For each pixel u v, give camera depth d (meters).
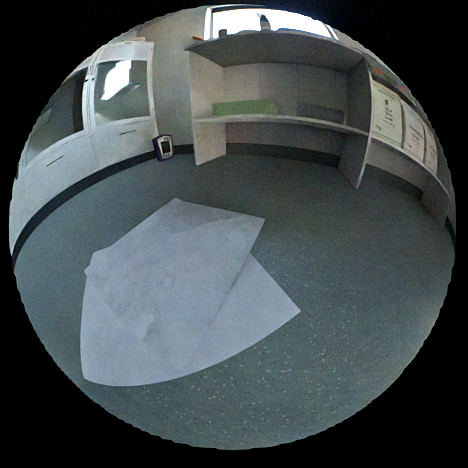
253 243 0.326
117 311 0.187
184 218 0.416
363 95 0.391
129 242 0.331
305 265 0.271
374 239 0.316
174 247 0.319
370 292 0.199
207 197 0.527
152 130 1.244
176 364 0.137
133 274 0.254
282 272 0.262
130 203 0.524
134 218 0.429
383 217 0.409
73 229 0.390
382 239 0.313
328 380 0.102
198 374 0.130
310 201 0.493
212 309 0.206
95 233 0.367
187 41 0.625
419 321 0.085
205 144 0.974
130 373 0.109
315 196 0.529
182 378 0.123
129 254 0.298
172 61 0.818
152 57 0.779
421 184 0.581
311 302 0.208
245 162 0.987
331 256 0.284
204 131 0.917
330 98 0.692
